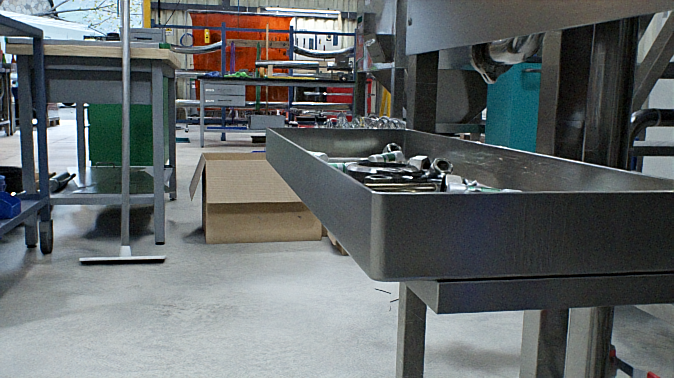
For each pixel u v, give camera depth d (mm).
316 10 12558
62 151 6350
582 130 904
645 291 298
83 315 1794
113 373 1433
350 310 1890
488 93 4195
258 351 1575
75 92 2516
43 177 2401
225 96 7151
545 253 285
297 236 2751
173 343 1611
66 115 14511
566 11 437
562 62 882
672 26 1492
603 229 289
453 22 636
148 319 1775
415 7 751
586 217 286
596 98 546
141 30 2901
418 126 776
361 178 522
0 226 1981
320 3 12824
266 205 2697
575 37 880
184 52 8081
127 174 2396
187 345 1601
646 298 299
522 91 3877
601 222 288
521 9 499
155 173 2581
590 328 569
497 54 754
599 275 294
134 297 1959
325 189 374
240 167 2637
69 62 2459
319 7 12832
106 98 2542
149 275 2195
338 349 1600
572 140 903
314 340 1654
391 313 1873
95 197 2569
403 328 816
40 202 2293
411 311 811
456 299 280
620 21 529
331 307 1913
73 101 2519
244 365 1492
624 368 886
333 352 1580
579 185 419
